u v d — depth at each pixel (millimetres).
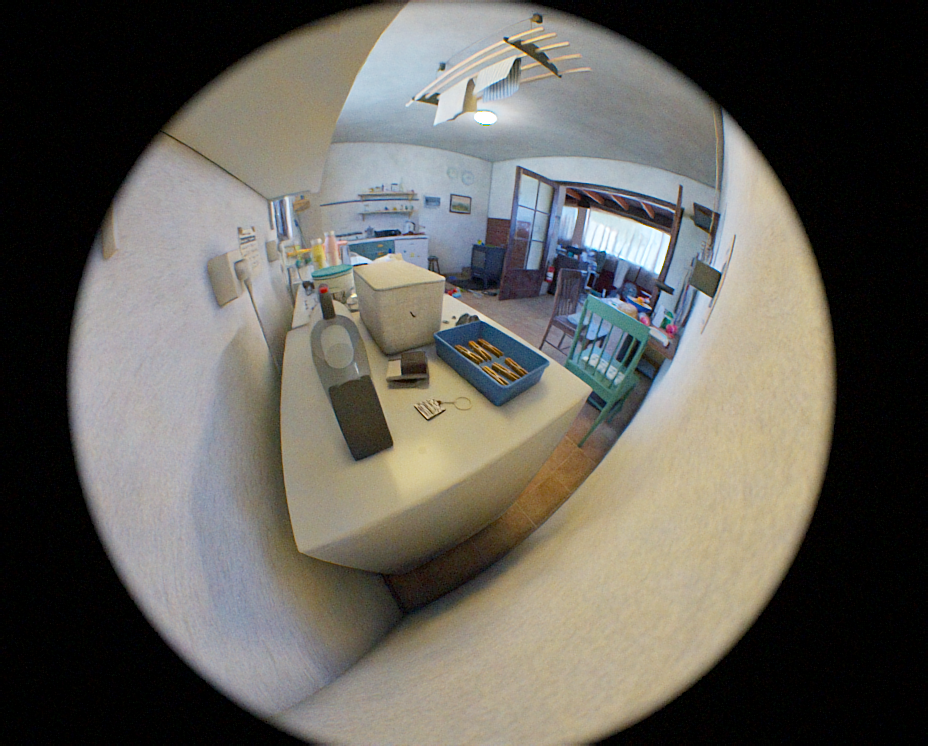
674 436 190
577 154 1718
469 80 476
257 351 396
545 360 392
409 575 722
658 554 65
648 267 3519
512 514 966
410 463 273
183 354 129
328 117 141
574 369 1232
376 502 228
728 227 220
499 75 339
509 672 50
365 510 219
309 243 2500
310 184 519
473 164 2880
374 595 434
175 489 73
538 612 113
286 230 1305
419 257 3111
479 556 806
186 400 125
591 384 1143
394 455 280
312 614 157
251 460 240
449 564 774
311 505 211
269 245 550
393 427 316
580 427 1415
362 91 688
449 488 256
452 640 141
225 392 220
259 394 355
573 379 432
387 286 356
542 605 122
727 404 88
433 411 338
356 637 196
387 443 281
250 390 315
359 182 2302
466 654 95
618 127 730
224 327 244
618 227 3703
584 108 682
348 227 2685
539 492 1056
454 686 51
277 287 710
